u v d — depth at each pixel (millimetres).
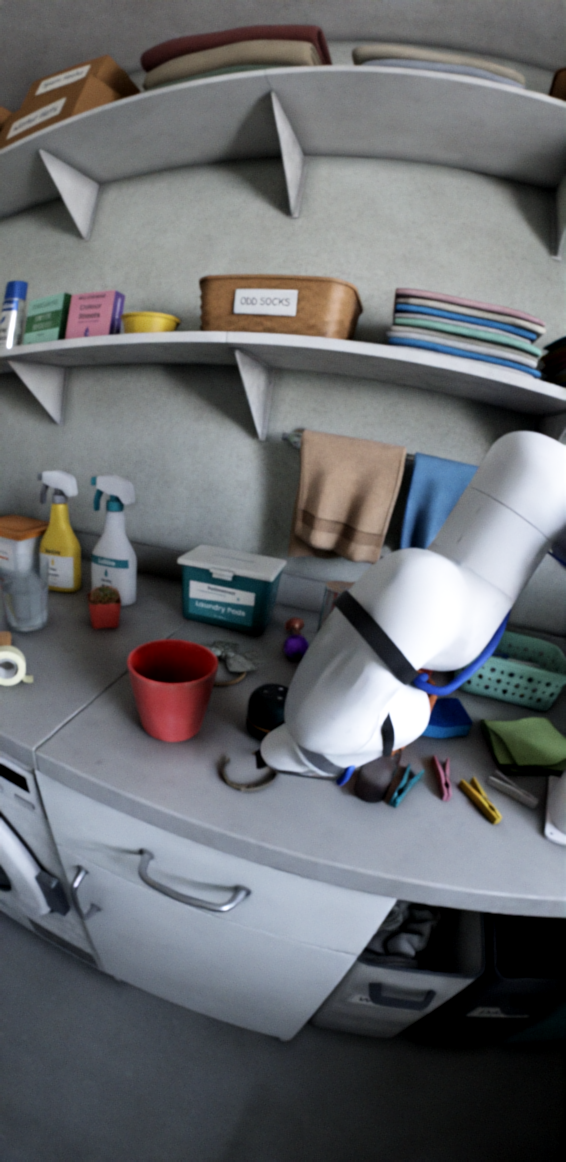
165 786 442
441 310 541
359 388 798
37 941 858
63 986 757
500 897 339
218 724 559
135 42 416
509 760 527
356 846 397
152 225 764
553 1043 622
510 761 525
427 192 601
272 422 868
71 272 849
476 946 625
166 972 639
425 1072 623
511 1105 469
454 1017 618
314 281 562
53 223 805
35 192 713
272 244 729
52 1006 691
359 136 522
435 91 334
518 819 437
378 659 271
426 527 756
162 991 703
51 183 684
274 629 855
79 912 537
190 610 826
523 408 670
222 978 580
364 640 278
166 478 973
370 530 785
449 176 571
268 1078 621
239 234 735
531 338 517
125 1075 567
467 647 290
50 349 685
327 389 815
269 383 837
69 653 659
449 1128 446
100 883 552
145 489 996
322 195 659
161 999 796
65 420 993
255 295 591
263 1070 642
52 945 862
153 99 414
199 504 972
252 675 686
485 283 650
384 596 273
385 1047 707
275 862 394
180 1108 511
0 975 719
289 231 709
